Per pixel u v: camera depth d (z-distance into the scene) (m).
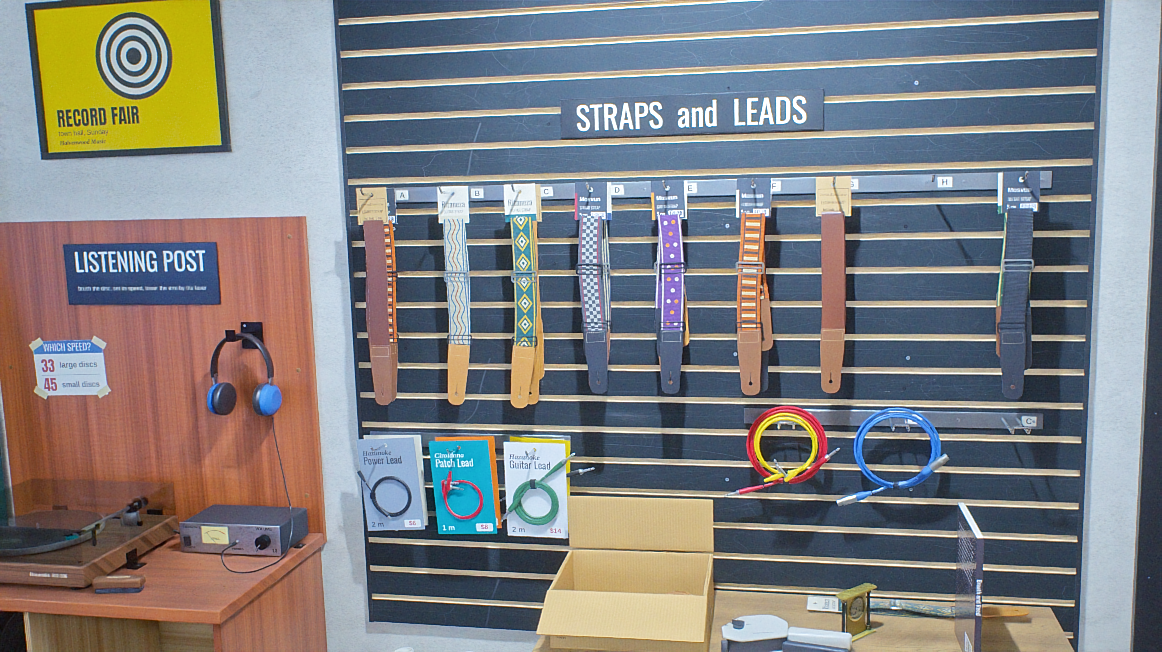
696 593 2.530
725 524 2.622
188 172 2.776
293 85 2.684
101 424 2.913
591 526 2.550
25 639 2.685
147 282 2.813
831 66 2.418
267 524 2.660
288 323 2.759
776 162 2.459
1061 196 2.361
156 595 2.429
